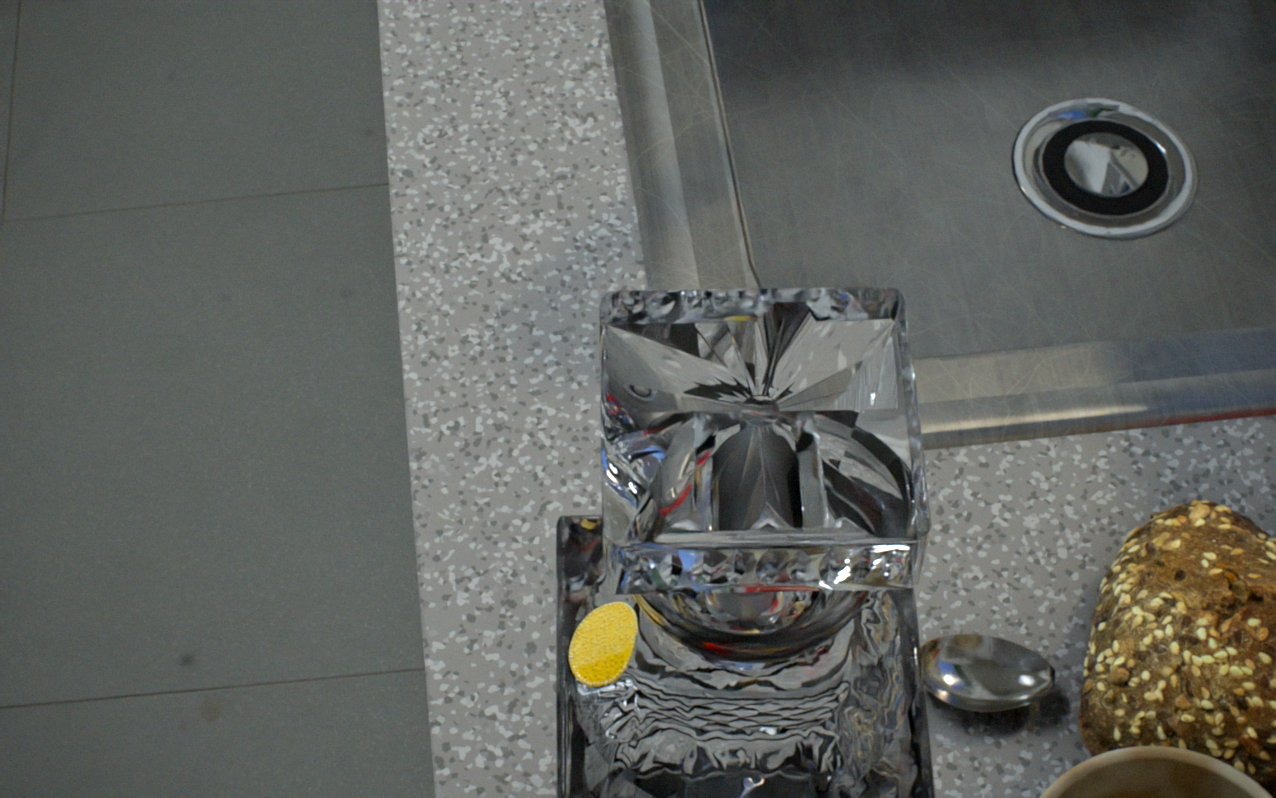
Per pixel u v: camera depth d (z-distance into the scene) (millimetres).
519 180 851
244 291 1973
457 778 705
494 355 803
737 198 845
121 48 2150
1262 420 787
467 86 880
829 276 1044
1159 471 775
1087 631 737
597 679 548
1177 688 686
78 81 2124
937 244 1056
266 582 1798
